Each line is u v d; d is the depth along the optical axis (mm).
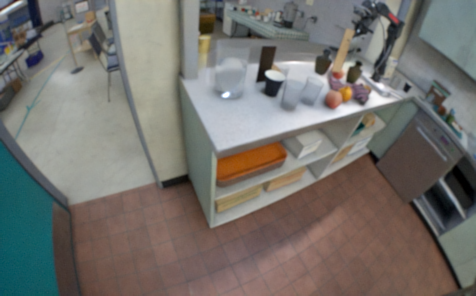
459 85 981
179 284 959
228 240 1201
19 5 5037
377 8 612
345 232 1283
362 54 2060
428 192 1447
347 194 1536
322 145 1208
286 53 1165
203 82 768
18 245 435
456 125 1072
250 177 943
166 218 1252
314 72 1004
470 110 917
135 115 864
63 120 1779
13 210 491
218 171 898
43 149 1451
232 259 1113
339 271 1066
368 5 612
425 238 1188
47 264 590
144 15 564
